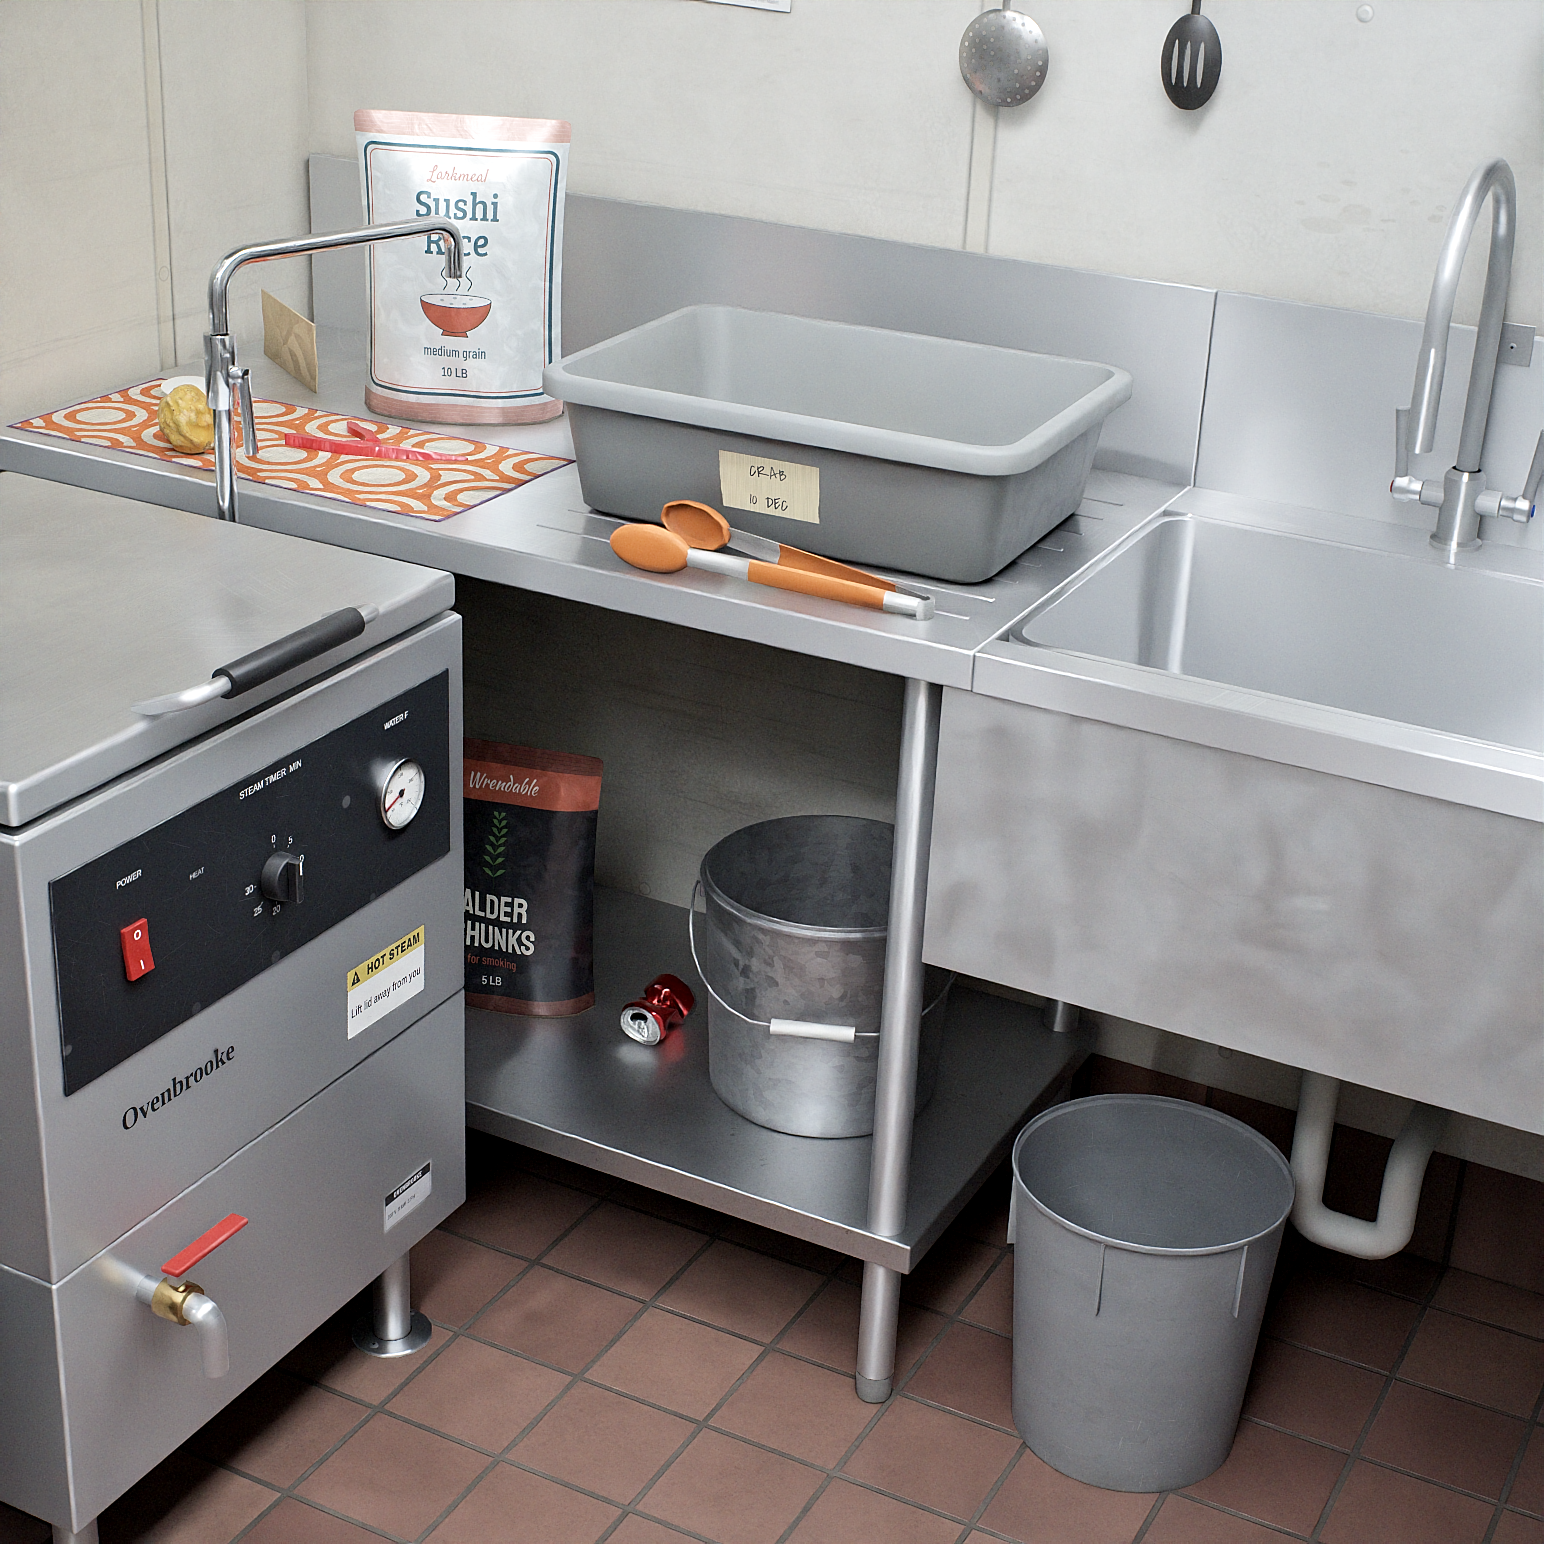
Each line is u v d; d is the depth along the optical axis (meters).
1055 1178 2.689
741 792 3.225
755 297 2.953
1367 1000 2.209
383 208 2.812
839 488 2.434
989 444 2.707
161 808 2.101
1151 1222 2.735
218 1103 2.271
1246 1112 3.034
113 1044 2.109
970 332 2.839
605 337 3.069
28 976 1.998
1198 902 2.255
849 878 2.935
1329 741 2.138
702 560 2.406
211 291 2.487
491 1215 2.988
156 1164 2.207
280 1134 2.373
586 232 3.031
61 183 2.818
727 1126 2.784
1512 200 2.441
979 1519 2.532
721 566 2.399
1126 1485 2.576
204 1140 2.264
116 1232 2.177
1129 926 2.297
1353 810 2.154
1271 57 2.593
